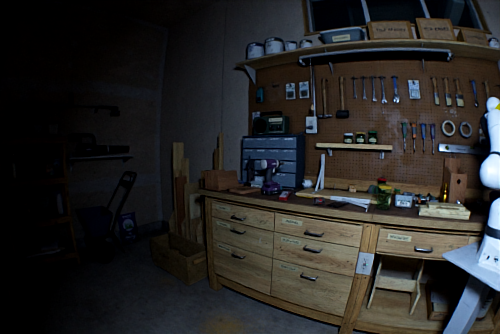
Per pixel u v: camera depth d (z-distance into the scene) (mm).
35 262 1354
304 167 1852
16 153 1332
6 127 1306
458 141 1086
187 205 2238
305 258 1234
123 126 2619
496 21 613
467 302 460
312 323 1300
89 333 942
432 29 934
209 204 1687
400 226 929
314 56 1517
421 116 1252
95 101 2240
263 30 1991
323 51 1519
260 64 1908
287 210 1310
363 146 1447
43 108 1681
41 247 1469
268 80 1983
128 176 2742
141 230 2897
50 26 1466
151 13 2414
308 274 1225
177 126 2852
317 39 1687
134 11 2266
